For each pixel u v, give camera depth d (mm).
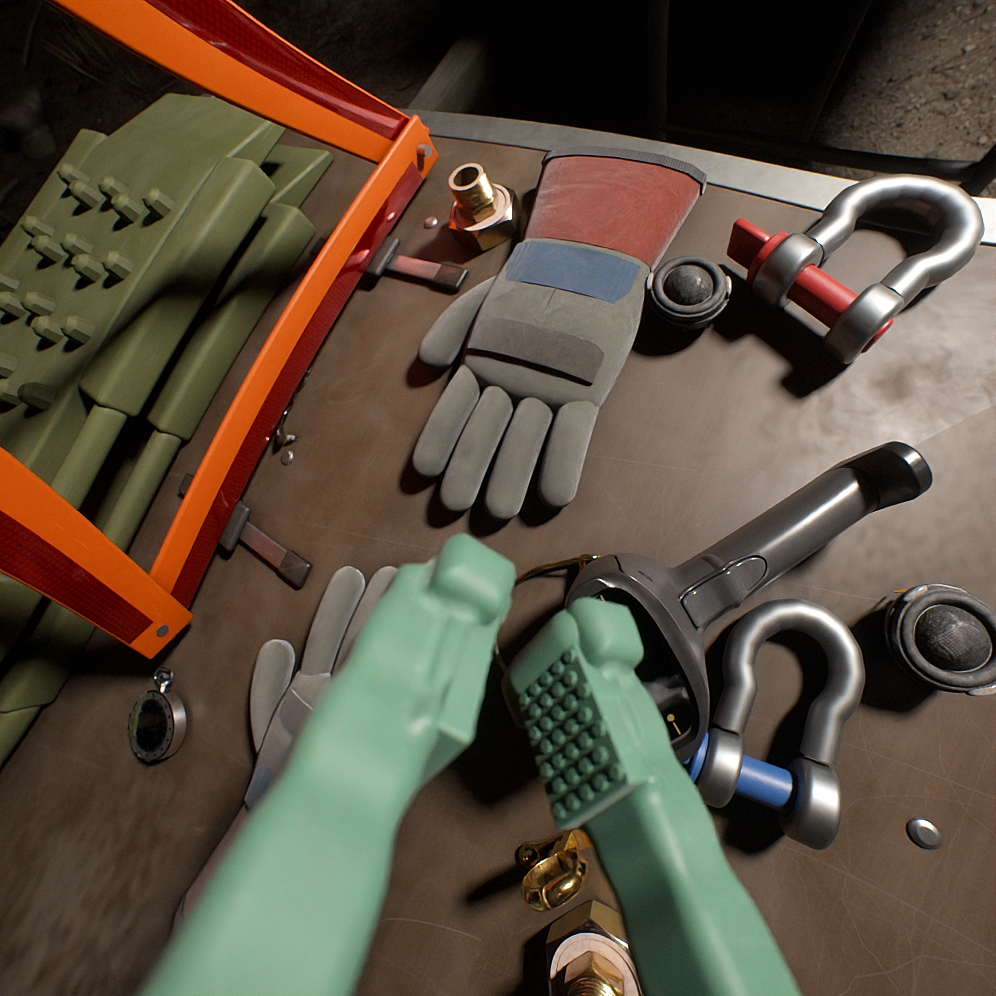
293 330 315
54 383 332
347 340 354
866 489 194
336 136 283
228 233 336
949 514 213
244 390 300
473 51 1182
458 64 1183
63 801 333
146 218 351
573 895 179
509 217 317
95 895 303
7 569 208
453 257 345
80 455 310
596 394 263
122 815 314
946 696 196
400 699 66
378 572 280
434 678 72
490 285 300
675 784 81
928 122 876
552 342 266
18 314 373
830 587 223
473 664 78
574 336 264
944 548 211
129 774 321
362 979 239
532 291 278
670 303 259
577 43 1227
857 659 198
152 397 364
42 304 355
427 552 293
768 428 251
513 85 1254
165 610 297
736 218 287
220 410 380
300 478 336
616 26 1201
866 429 235
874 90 923
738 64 1049
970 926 179
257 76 229
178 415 361
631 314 265
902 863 188
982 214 242
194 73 206
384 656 72
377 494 313
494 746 252
